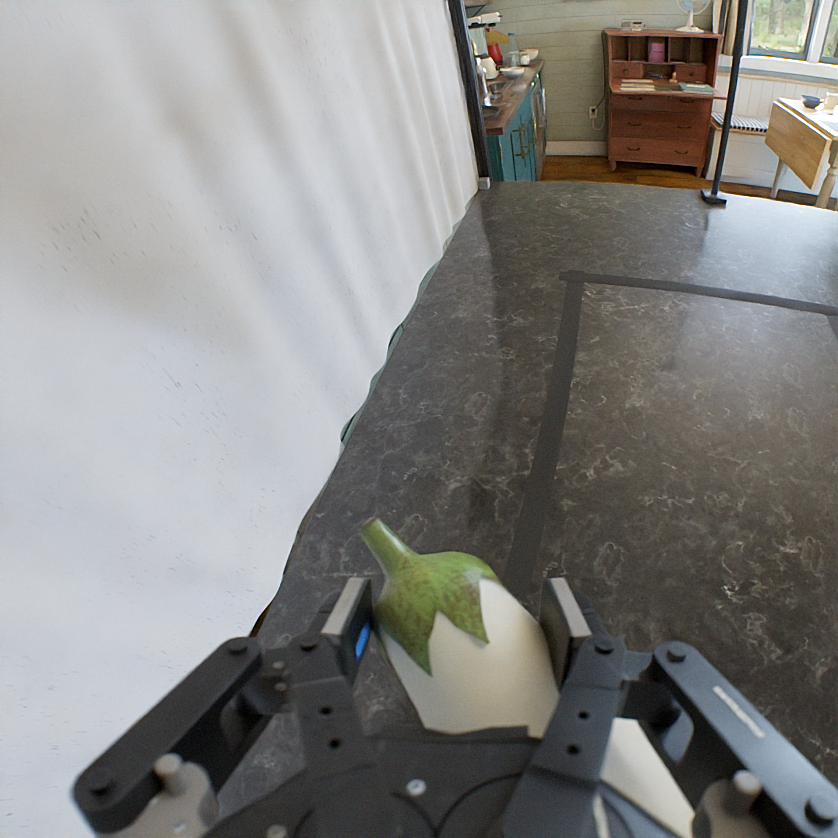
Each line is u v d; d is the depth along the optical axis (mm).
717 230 745
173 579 341
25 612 205
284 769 343
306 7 355
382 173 609
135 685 297
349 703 70
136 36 211
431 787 55
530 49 2643
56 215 204
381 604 132
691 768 60
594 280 714
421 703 115
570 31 2425
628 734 95
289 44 359
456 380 635
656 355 576
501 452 539
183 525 345
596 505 462
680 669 75
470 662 111
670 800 77
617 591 395
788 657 292
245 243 384
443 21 693
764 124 2114
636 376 561
